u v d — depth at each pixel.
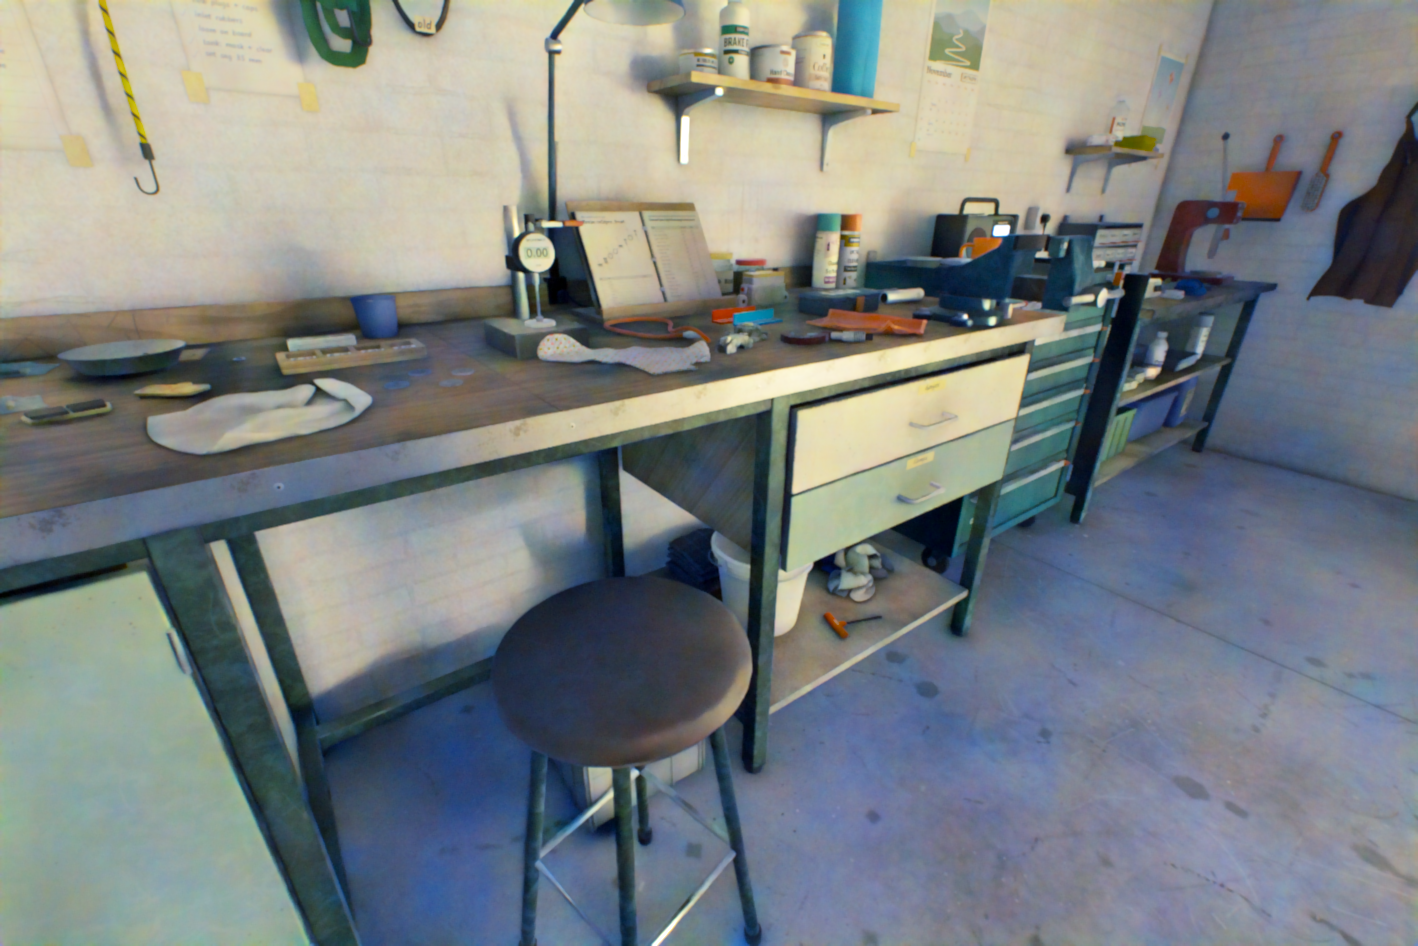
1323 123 2.528
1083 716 1.467
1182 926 1.039
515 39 1.153
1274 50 2.589
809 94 1.387
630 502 1.691
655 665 0.707
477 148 1.177
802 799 1.256
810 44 1.395
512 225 0.960
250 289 1.044
